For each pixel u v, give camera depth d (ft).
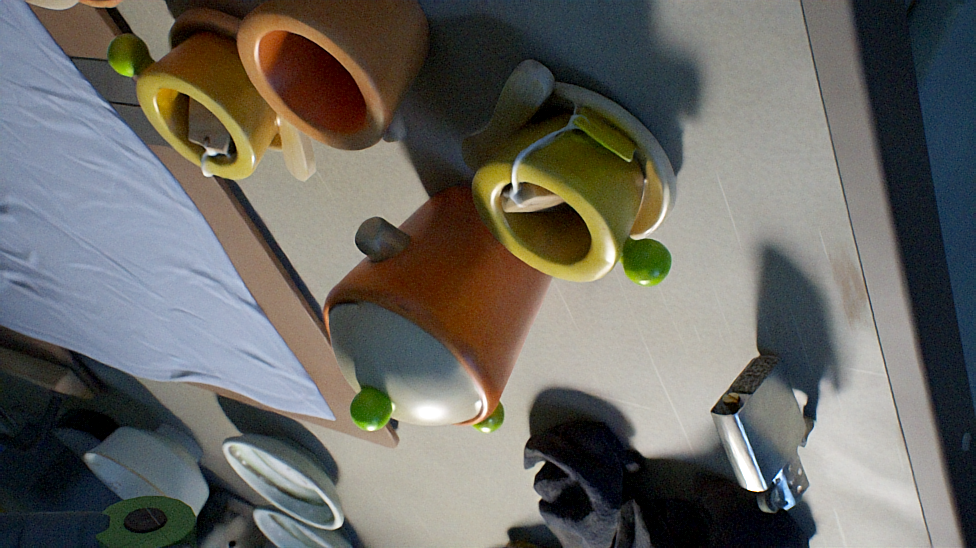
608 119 1.195
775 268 1.288
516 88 1.204
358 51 1.185
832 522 1.629
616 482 1.756
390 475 2.440
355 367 1.378
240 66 1.441
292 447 2.560
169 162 1.820
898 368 1.310
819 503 1.609
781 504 1.412
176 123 1.525
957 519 1.474
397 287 1.340
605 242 1.202
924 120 1.353
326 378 2.146
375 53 1.200
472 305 1.353
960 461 1.435
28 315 2.824
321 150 1.611
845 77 1.049
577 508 1.831
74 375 3.005
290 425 2.538
